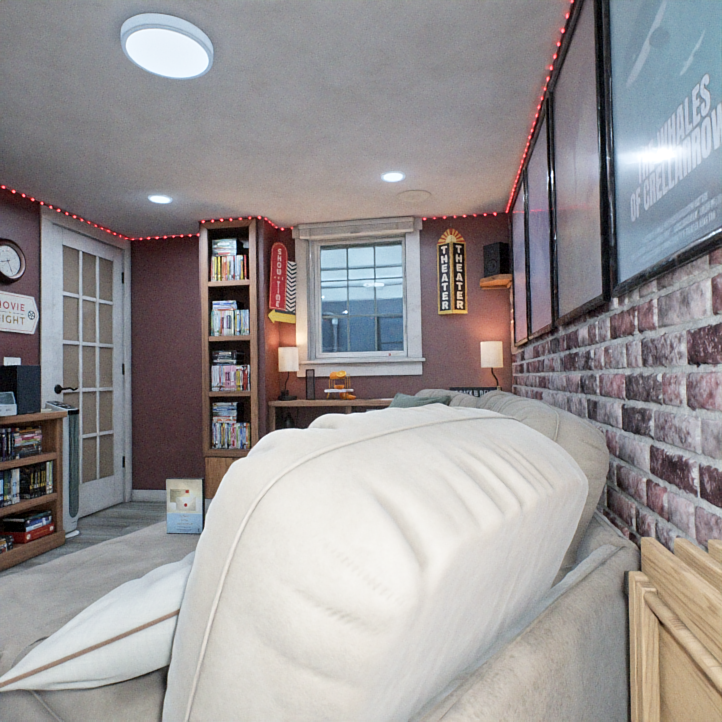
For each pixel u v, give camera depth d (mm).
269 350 3814
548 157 2015
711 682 467
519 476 549
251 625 411
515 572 576
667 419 982
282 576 397
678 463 938
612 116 1227
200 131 2454
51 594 1295
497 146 2670
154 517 3685
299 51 1868
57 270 3506
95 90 2095
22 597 1285
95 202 3396
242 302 4009
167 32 1692
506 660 588
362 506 412
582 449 1084
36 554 2893
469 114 2339
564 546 723
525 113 2338
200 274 3823
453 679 558
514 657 595
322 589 383
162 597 686
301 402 3708
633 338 1174
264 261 3752
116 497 4059
